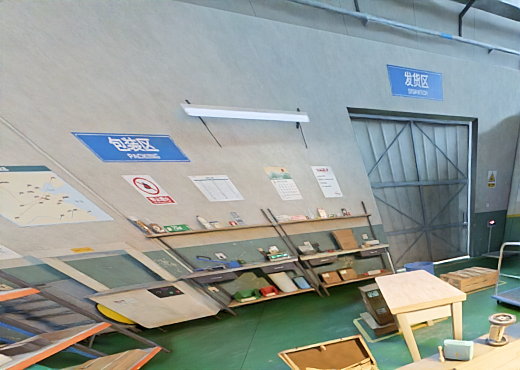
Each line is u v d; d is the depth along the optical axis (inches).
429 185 150.81
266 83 86.12
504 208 183.76
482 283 118.67
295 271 139.68
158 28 69.57
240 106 86.96
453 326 50.21
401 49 96.54
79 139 75.96
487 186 162.16
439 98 114.19
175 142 85.60
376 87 100.89
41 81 66.87
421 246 182.26
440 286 47.73
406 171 138.87
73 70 67.93
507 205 183.08
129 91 74.35
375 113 109.86
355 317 100.65
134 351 75.45
